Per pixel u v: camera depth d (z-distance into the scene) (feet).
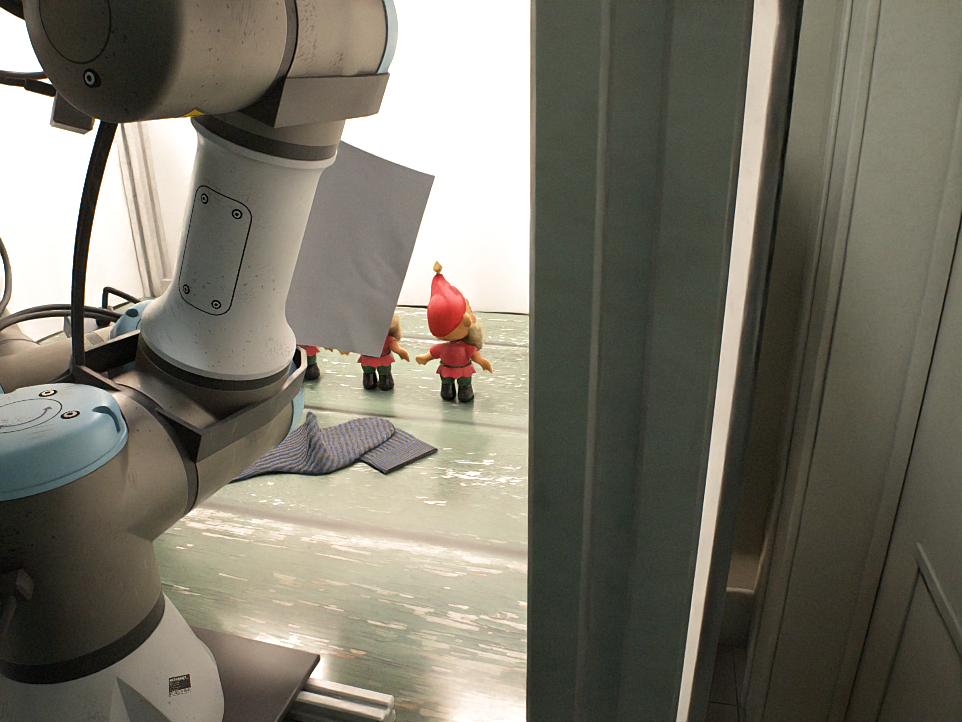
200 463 1.316
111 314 1.941
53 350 1.637
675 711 0.606
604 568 0.605
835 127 3.288
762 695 4.218
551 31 0.439
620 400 0.546
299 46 0.982
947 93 2.882
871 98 2.960
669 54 0.426
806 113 3.864
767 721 4.255
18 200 3.571
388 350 3.010
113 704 1.177
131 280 4.368
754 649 4.431
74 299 1.218
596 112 0.449
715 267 0.463
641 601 0.571
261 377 1.362
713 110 0.429
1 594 1.019
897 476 3.480
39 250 3.718
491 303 3.996
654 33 0.449
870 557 3.669
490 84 3.582
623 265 0.508
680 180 0.449
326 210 1.885
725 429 1.001
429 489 2.328
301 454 2.494
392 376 3.196
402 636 1.718
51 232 3.764
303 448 2.516
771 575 4.148
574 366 0.514
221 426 1.306
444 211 3.888
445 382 2.917
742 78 0.420
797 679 4.095
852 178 3.107
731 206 0.449
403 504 2.250
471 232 3.864
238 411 1.351
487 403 2.917
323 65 1.060
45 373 1.590
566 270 0.491
